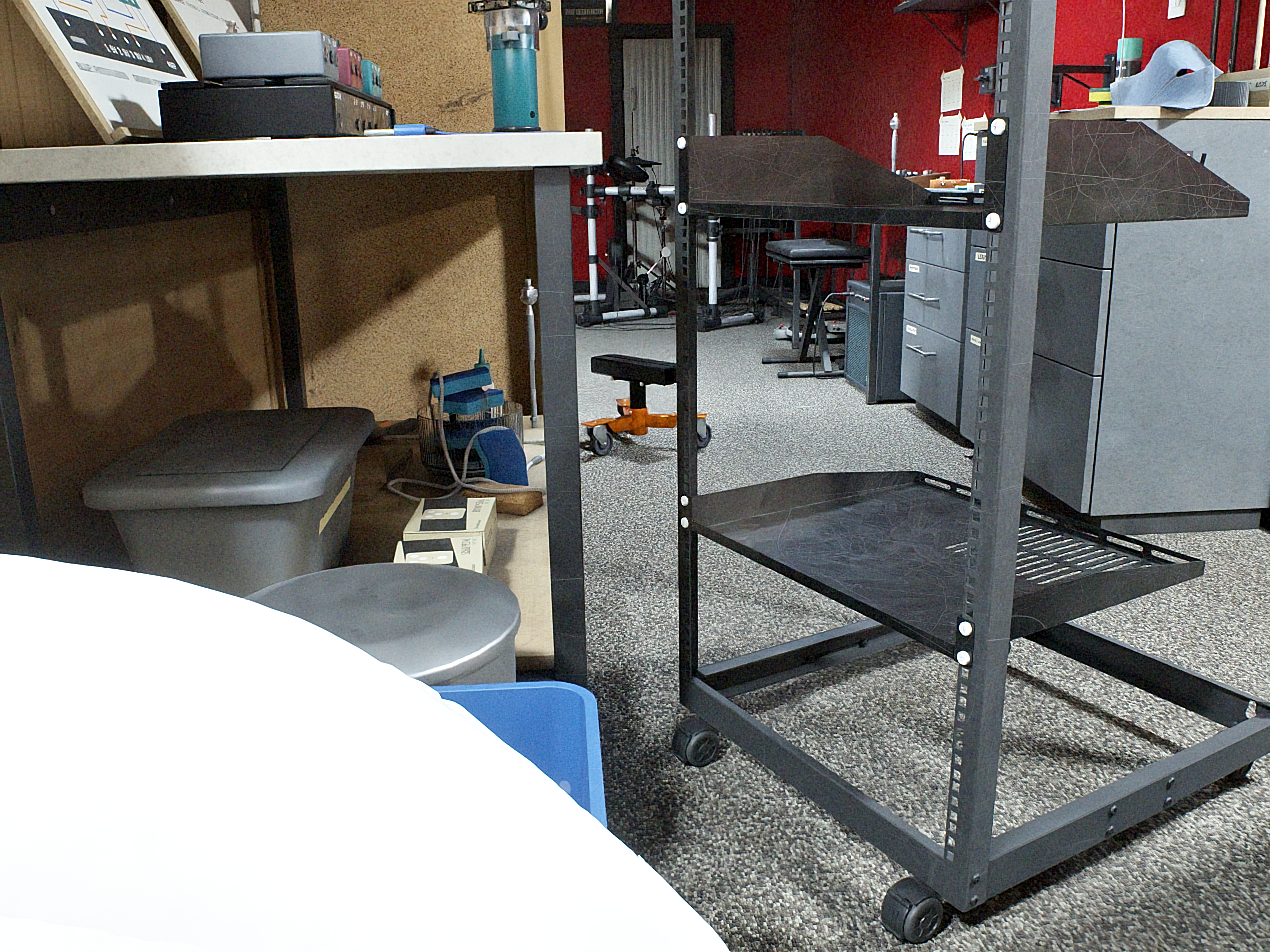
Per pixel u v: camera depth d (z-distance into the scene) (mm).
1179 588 1932
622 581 2027
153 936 312
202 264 1841
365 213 2255
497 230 2285
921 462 2794
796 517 1385
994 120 842
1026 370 889
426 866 346
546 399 1068
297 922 322
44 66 1050
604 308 5639
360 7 2146
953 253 2899
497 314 2333
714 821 1273
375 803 343
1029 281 867
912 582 1161
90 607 334
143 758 309
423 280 2302
